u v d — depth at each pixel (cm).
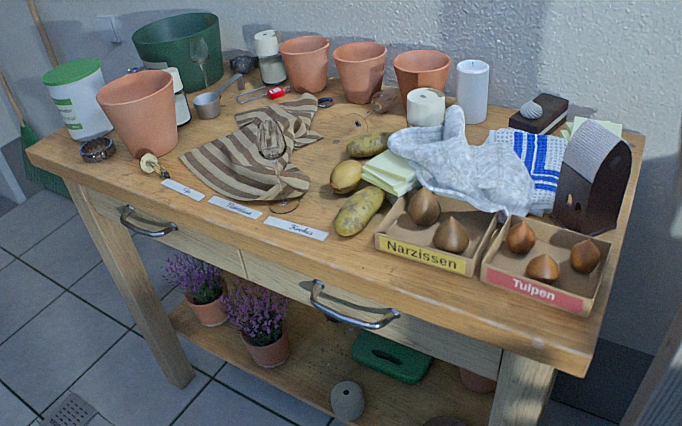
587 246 58.2
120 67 156.8
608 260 61.7
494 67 93.3
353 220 68.5
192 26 121.2
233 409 146.4
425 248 62.9
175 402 149.7
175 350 145.5
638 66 79.1
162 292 187.0
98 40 154.9
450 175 68.3
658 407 48.1
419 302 61.1
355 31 104.8
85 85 94.9
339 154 86.9
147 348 166.9
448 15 92.1
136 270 125.5
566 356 53.1
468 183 69.6
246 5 115.8
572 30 81.7
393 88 104.8
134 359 163.7
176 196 82.2
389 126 92.7
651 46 76.3
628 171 60.3
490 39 90.5
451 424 110.6
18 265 207.2
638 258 99.2
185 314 147.4
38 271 203.5
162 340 139.8
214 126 99.8
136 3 135.4
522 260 63.0
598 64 82.5
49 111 202.3
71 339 172.7
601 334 115.7
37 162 101.9
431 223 69.0
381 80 99.0
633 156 78.4
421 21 95.7
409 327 72.9
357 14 102.1
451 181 68.7
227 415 145.0
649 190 90.0
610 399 126.0
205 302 139.2
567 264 61.6
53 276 199.7
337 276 67.0
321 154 87.5
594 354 120.2
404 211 72.9
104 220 113.5
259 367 130.7
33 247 215.9
